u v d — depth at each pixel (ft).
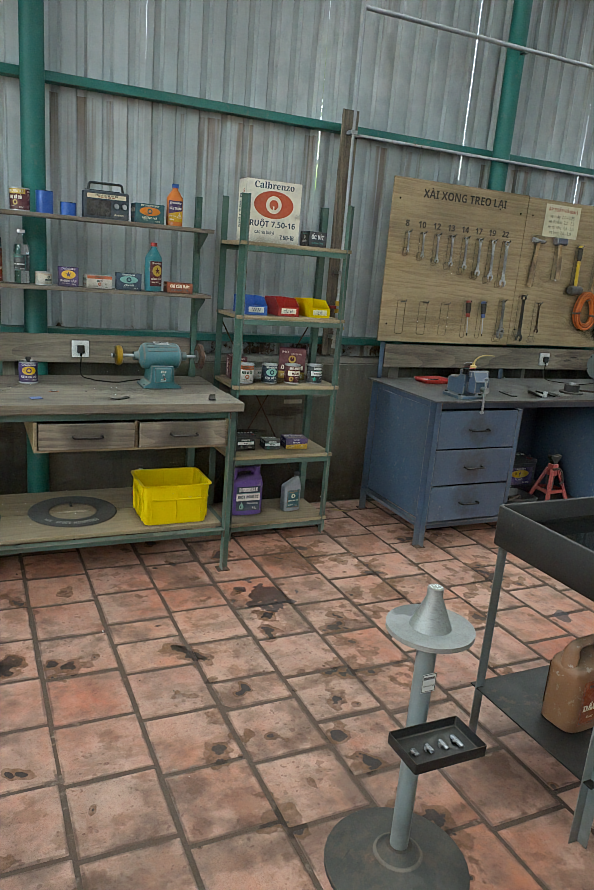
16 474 12.210
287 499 13.249
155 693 8.062
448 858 6.019
